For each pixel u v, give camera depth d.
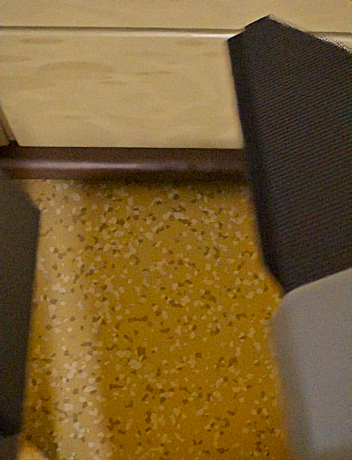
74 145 0.331
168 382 0.336
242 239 0.350
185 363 0.338
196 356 0.338
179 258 0.347
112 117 0.297
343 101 0.052
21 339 0.067
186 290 0.344
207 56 0.242
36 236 0.076
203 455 0.330
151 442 0.330
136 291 0.343
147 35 0.228
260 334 0.341
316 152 0.050
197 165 0.334
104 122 0.302
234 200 0.353
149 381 0.335
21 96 0.275
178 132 0.314
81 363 0.336
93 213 0.349
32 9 0.211
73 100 0.279
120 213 0.350
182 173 0.337
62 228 0.347
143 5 0.210
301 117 0.053
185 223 0.350
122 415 0.332
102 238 0.347
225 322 0.342
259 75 0.059
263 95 0.057
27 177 0.343
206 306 0.343
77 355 0.336
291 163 0.051
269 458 0.331
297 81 0.056
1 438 0.062
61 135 0.318
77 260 0.345
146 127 0.308
